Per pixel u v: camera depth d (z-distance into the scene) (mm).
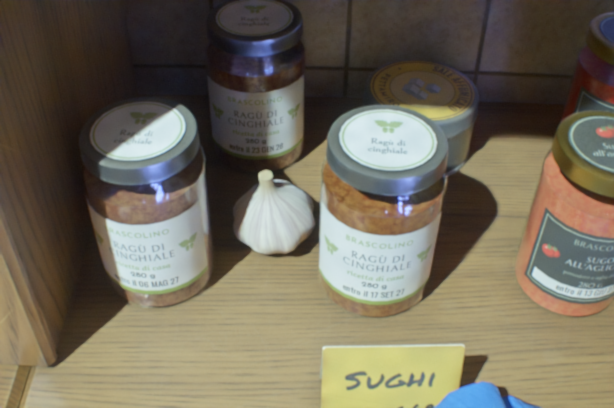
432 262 459
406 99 502
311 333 418
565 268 399
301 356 406
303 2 534
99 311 427
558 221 386
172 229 387
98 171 363
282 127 493
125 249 392
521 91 582
